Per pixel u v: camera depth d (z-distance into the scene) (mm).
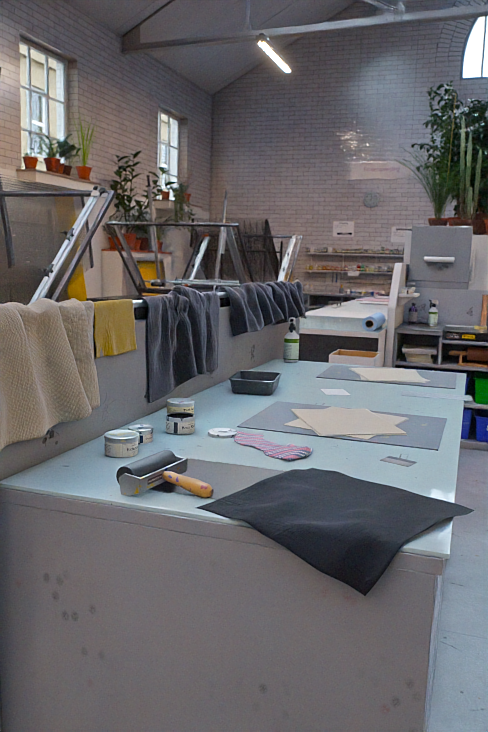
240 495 1376
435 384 2752
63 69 9557
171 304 2178
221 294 2623
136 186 11444
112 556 1347
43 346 1523
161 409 2156
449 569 3130
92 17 9801
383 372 2988
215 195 14524
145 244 11408
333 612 1211
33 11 8544
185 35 11468
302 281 14170
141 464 1389
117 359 1870
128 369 1935
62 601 1402
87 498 1351
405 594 1164
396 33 12923
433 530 1232
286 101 13767
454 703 2166
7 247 7389
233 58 13076
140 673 1364
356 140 13430
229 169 14346
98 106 10137
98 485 1419
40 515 1390
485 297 5646
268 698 1278
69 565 1384
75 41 9450
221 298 2726
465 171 7762
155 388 2087
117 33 10483
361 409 2205
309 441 1823
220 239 10365
